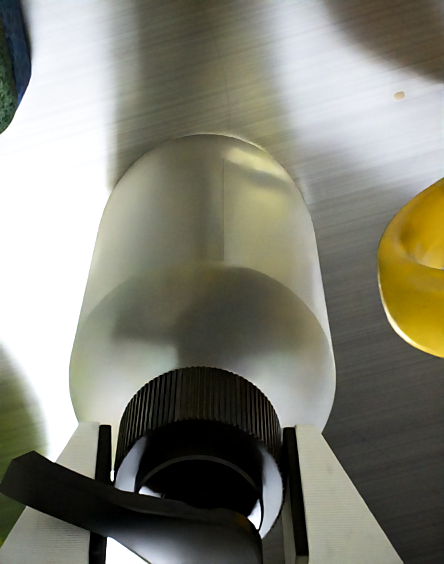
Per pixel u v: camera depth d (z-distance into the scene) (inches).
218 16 12.56
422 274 9.66
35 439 14.30
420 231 10.65
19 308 13.71
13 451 14.36
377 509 14.65
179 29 12.61
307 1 12.51
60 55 12.70
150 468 8.81
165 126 12.97
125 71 12.76
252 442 8.94
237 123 12.96
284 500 9.28
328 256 13.50
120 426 9.53
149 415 9.12
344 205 13.29
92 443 9.20
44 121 12.95
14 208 13.29
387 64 12.74
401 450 14.37
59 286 13.62
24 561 8.19
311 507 8.71
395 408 14.17
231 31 12.62
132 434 9.04
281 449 9.37
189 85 12.82
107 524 8.38
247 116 12.94
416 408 14.17
